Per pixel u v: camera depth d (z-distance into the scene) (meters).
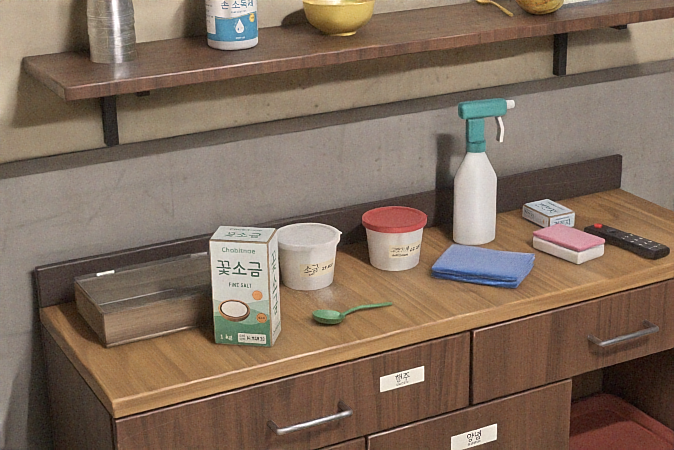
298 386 1.936
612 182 2.598
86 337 1.990
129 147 2.115
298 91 2.239
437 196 2.403
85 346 1.960
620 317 2.210
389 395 2.023
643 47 2.576
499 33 2.121
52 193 2.081
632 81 2.585
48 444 2.214
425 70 2.349
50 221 2.094
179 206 2.195
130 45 1.945
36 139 2.044
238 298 1.925
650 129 2.646
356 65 2.278
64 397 2.058
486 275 2.144
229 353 1.928
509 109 2.461
